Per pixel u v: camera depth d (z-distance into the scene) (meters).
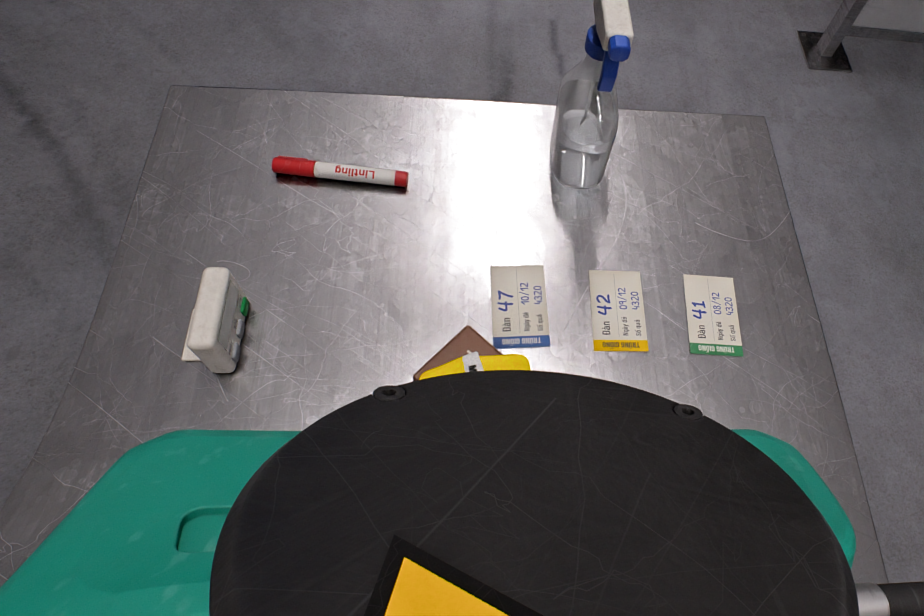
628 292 0.670
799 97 2.099
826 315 1.705
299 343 0.589
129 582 0.136
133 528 0.150
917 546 1.442
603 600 0.052
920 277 1.818
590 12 2.138
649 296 0.673
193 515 0.157
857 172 1.977
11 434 1.270
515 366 0.240
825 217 1.869
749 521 0.065
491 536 0.058
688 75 2.067
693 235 0.720
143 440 0.527
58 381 1.322
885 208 1.923
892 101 2.164
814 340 0.679
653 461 0.073
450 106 0.754
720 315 0.674
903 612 0.165
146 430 0.531
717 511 0.066
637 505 0.065
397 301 0.625
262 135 0.693
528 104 0.776
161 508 0.156
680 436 0.079
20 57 1.691
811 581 0.057
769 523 0.065
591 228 0.703
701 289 0.686
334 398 0.570
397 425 0.073
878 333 1.703
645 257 0.696
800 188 1.908
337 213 0.661
